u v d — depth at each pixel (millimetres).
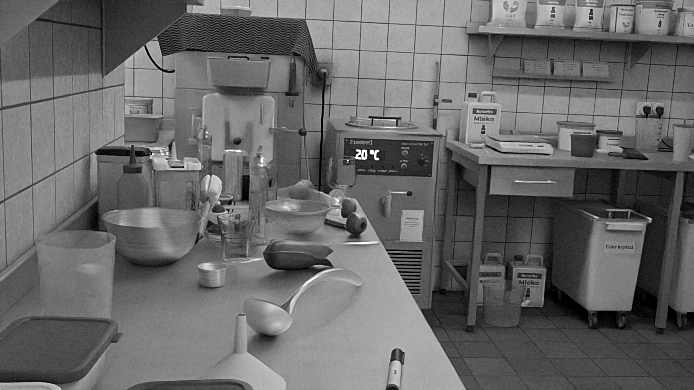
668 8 4098
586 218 3891
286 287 1443
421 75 4254
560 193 3739
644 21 4129
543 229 4475
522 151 3799
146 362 1068
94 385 988
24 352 902
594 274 3875
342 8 4152
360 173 3594
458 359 3466
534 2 4241
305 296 1394
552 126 4372
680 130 3759
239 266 1570
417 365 1103
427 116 4297
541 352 3598
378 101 4258
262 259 1632
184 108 3393
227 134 3366
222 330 1204
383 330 1238
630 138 4410
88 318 1017
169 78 4134
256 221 1747
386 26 4190
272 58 3390
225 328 1214
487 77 4289
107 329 981
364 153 3579
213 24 3334
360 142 3568
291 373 1055
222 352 1116
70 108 1669
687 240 3888
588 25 4077
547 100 4343
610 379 3321
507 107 4329
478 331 3841
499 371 3352
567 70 4305
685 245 3898
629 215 3869
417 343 1188
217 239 1736
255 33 3354
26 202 1385
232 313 1285
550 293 4544
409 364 1105
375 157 3587
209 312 1285
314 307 1336
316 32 4162
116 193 1814
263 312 1149
